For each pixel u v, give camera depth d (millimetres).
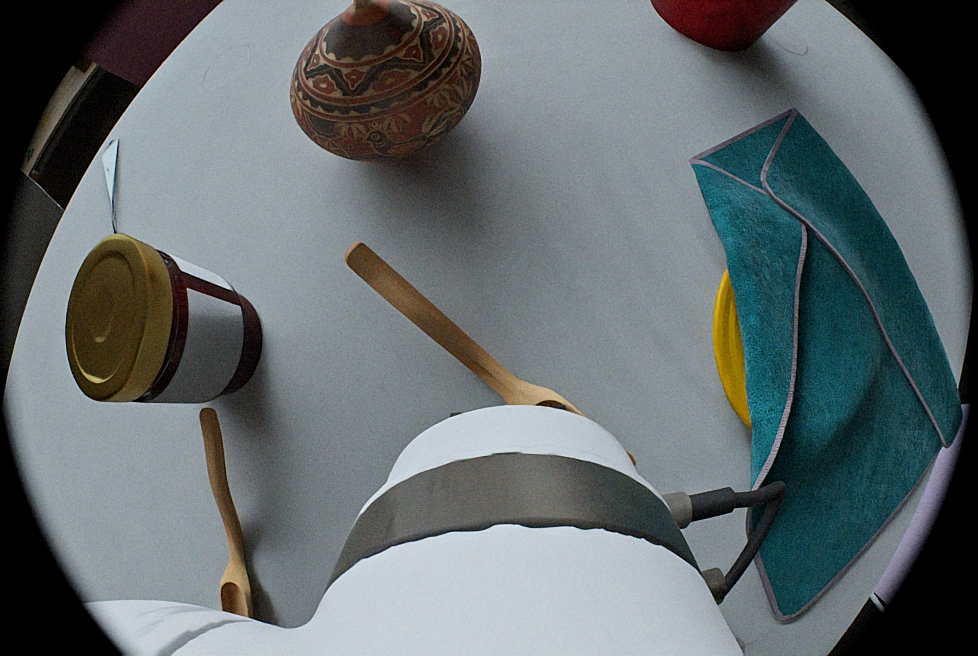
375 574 54
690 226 230
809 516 197
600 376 222
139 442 232
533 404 211
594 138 241
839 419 194
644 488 76
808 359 207
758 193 221
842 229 216
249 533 219
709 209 222
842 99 238
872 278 210
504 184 240
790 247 208
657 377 220
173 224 253
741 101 241
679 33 251
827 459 196
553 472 71
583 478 70
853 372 198
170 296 147
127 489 227
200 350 169
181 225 252
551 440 107
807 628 184
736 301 207
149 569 218
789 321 201
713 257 227
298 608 211
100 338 133
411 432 223
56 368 247
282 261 242
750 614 193
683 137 238
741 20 202
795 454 195
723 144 233
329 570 214
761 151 231
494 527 57
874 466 196
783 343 196
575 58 251
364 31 164
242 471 225
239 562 212
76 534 224
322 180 247
